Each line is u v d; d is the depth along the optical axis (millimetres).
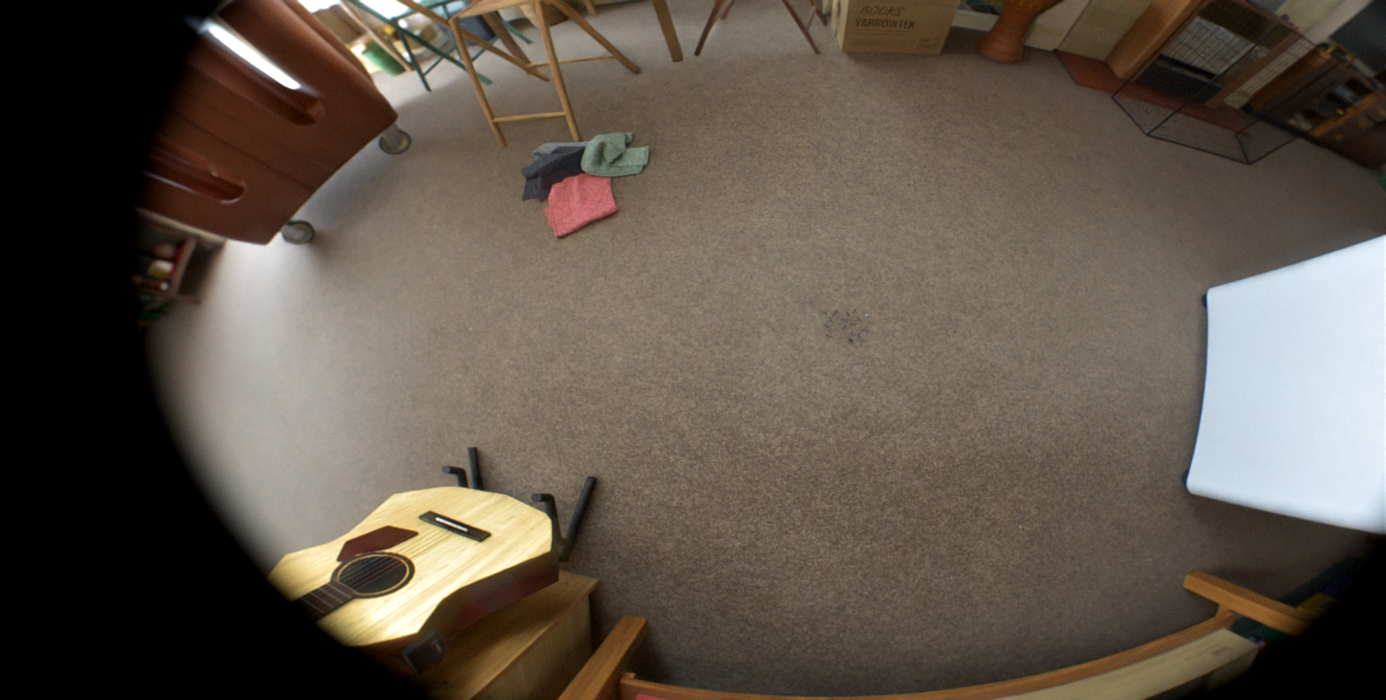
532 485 588
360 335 690
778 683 395
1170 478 615
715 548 562
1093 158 1034
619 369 719
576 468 617
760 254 844
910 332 778
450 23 610
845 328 773
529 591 324
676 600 496
